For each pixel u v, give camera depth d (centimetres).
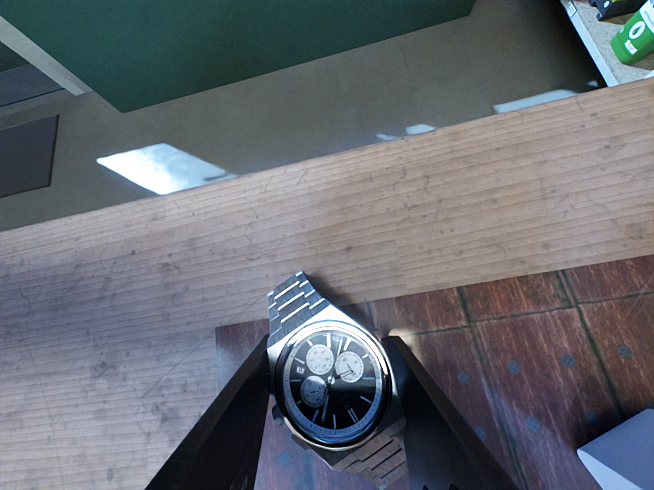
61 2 97.2
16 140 154.9
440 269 13.2
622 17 81.0
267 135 128.2
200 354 14.2
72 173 142.6
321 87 129.8
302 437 8.1
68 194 139.4
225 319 14.4
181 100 142.8
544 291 12.2
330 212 14.9
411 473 7.6
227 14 108.9
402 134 116.5
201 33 114.2
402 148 15.2
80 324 15.8
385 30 125.9
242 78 137.9
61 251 17.3
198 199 16.6
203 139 133.9
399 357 8.9
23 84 151.9
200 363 14.0
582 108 14.0
